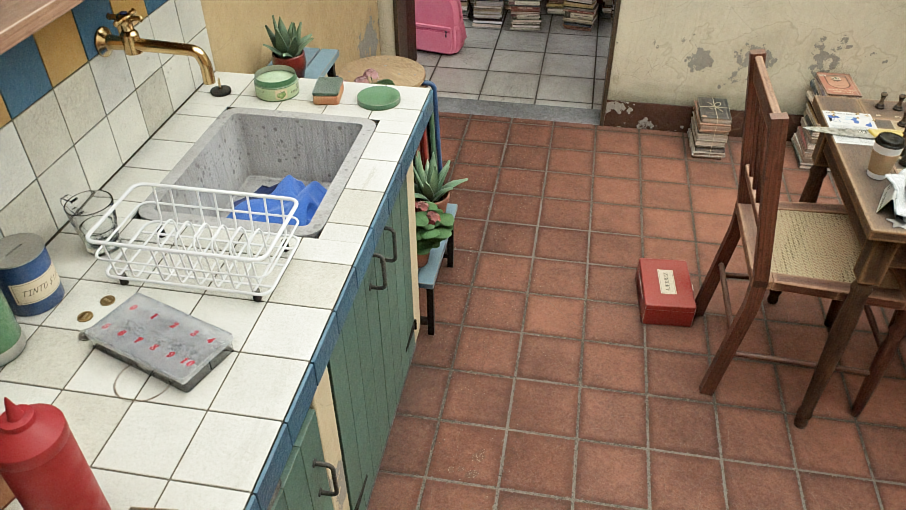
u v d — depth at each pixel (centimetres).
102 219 124.4
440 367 235.0
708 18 315.5
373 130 167.7
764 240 188.5
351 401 161.0
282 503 123.4
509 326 249.2
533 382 230.2
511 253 279.4
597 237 287.0
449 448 211.2
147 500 95.0
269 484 100.4
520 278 268.3
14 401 107.5
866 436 214.4
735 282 266.6
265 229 139.0
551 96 377.6
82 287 126.7
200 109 175.7
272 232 138.3
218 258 128.9
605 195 309.1
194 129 168.4
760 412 221.1
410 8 383.9
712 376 220.9
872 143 195.8
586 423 218.0
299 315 121.3
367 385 173.6
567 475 204.2
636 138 345.2
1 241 119.5
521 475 204.2
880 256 174.8
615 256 278.0
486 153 334.9
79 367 112.8
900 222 168.2
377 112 174.6
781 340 244.2
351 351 156.2
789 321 251.1
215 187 167.7
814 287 194.1
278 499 121.5
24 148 127.7
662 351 240.3
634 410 221.7
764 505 197.1
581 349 241.0
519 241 285.1
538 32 440.8
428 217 220.4
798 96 329.8
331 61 226.2
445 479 203.3
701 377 231.8
